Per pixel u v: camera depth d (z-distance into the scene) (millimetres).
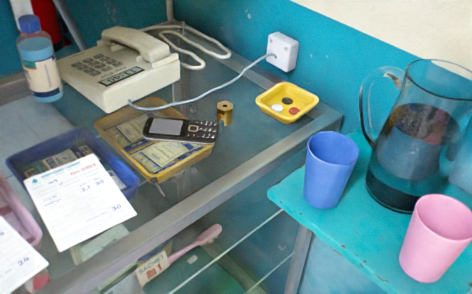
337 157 662
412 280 571
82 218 577
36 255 530
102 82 748
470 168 686
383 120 772
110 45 875
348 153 642
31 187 614
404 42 681
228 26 982
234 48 998
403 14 664
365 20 717
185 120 734
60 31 1686
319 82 848
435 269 545
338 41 774
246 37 952
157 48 794
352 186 699
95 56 846
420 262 547
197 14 1049
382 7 685
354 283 1027
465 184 704
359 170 729
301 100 815
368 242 614
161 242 591
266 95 796
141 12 1241
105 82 747
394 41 693
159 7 1160
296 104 808
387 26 692
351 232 626
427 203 562
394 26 683
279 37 849
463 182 706
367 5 703
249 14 915
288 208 662
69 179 630
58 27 1661
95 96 751
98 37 1531
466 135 669
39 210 583
